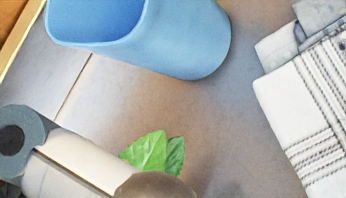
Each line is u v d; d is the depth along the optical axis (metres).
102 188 0.146
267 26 0.413
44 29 0.437
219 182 0.407
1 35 0.491
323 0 0.377
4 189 0.173
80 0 0.386
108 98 0.462
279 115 0.366
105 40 0.400
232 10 0.428
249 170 0.399
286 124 0.363
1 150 0.155
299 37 0.383
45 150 0.152
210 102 0.422
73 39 0.375
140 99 0.449
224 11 0.420
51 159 0.151
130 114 0.450
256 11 0.419
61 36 0.368
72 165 0.149
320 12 0.378
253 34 0.417
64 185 0.148
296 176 0.383
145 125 0.442
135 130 0.445
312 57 0.365
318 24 0.378
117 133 0.452
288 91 0.367
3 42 0.498
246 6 0.423
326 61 0.362
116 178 0.147
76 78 0.478
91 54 0.478
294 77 0.368
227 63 0.422
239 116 0.410
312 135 0.356
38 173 0.151
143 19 0.334
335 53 0.363
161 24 0.349
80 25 0.386
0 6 0.466
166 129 0.433
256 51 0.413
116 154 0.449
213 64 0.412
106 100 0.462
